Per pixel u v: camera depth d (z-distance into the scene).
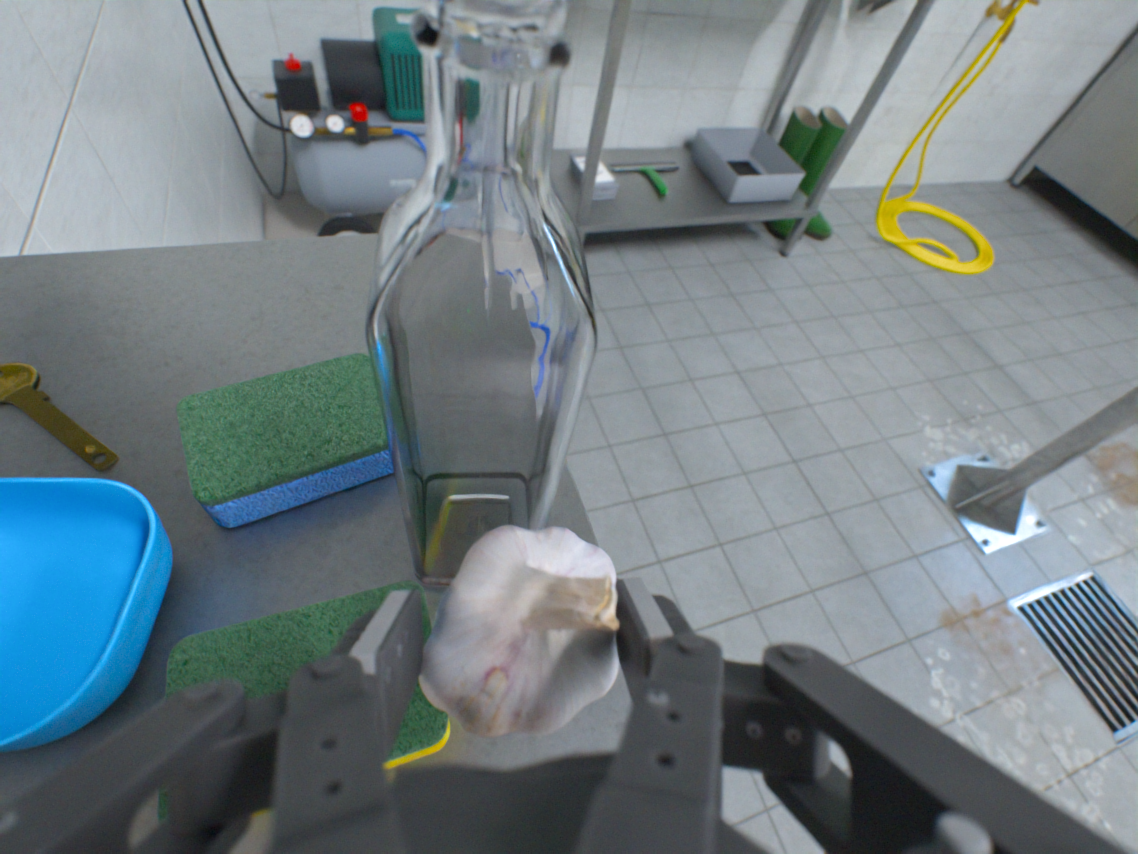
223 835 0.088
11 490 0.224
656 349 1.624
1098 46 2.236
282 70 1.202
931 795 0.067
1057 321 2.062
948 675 1.176
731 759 0.098
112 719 0.216
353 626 0.128
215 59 1.305
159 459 0.282
